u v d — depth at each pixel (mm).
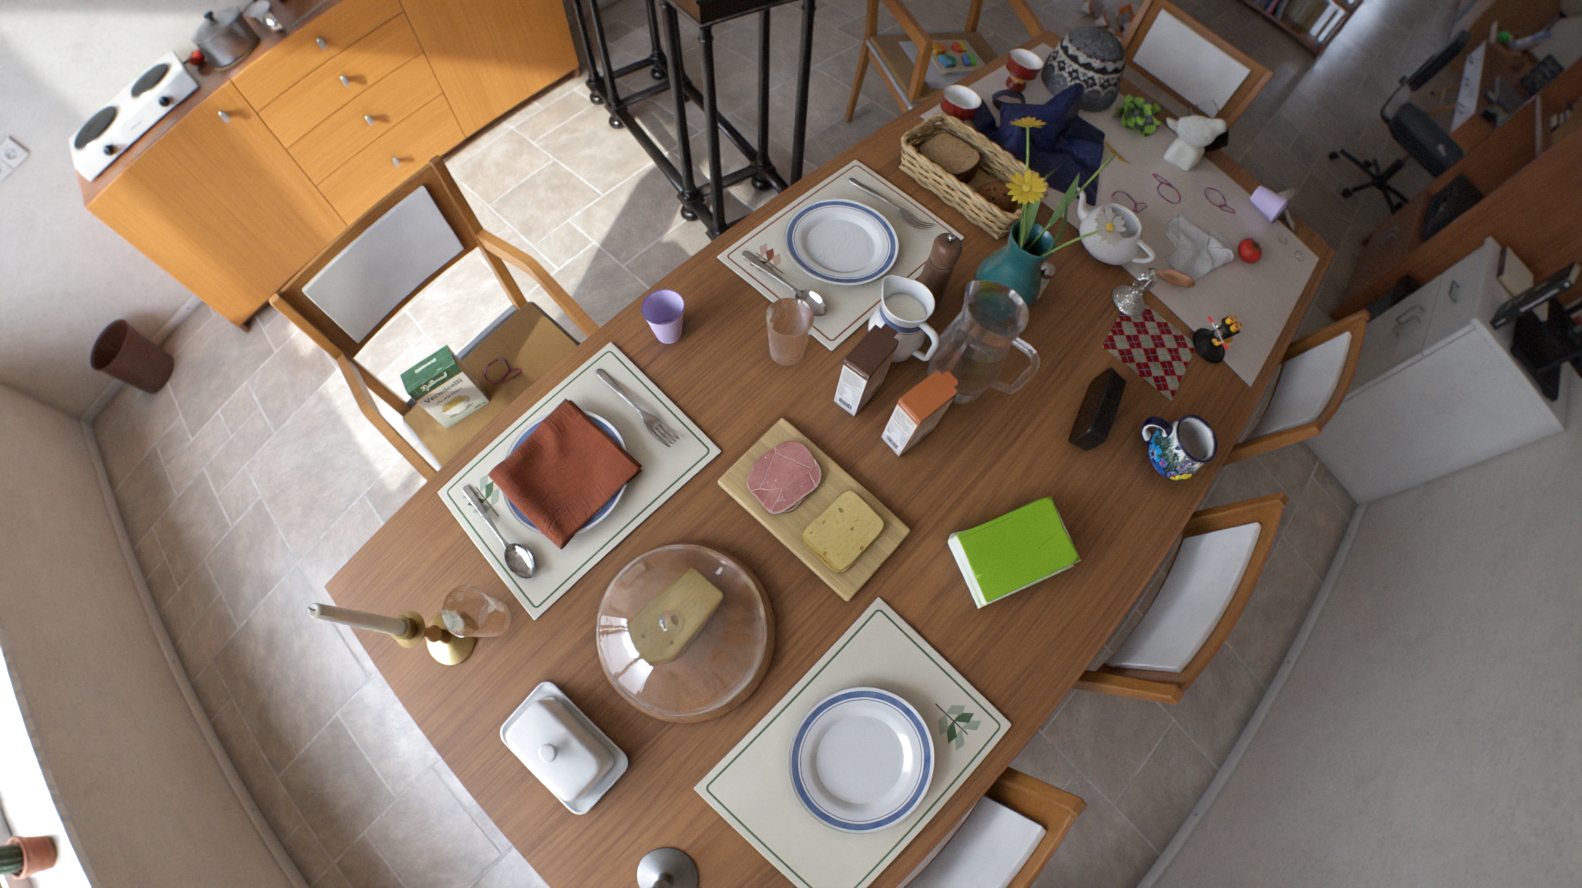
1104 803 1495
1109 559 899
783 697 846
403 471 1743
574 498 907
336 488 1730
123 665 1336
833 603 884
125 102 1138
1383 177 2030
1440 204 1525
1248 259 1042
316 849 1446
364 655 1598
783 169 2040
